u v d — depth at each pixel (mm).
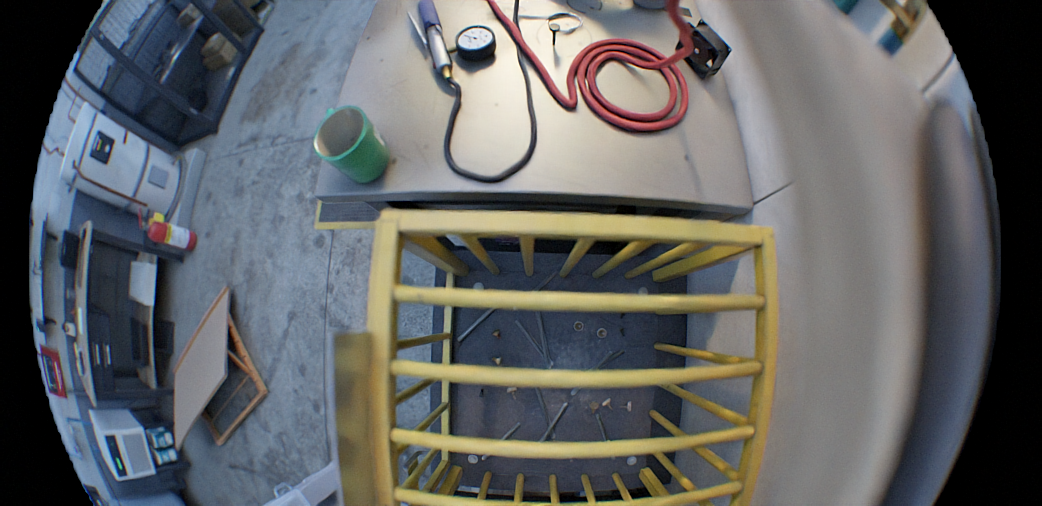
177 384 1230
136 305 1240
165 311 1433
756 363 302
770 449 334
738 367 301
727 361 382
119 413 799
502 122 484
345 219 1420
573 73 481
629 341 689
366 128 392
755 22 59
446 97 497
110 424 599
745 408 427
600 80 489
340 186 483
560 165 468
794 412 52
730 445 443
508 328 706
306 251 1421
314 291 1388
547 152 472
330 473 997
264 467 1254
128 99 823
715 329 569
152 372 1158
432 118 492
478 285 718
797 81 50
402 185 476
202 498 1202
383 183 478
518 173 469
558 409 674
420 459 1250
